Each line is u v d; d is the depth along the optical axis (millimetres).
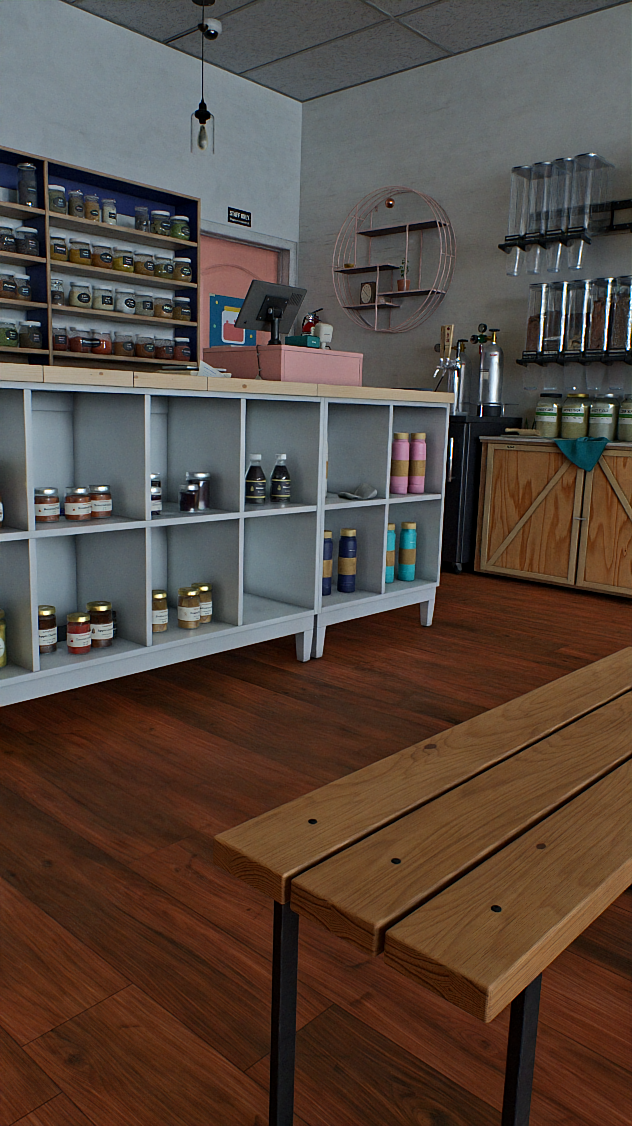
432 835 901
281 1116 1009
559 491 4325
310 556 2967
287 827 909
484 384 4812
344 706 2584
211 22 4645
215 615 2795
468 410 5116
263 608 2979
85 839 1746
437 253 5268
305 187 5940
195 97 5215
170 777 2051
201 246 5551
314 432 2886
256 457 2849
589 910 797
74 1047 1181
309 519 2949
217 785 2016
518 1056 754
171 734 2321
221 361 3350
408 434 3394
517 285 4925
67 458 2596
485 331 4870
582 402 4737
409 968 717
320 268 5932
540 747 1151
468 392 5086
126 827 1801
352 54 5069
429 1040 1215
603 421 4502
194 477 2656
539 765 1091
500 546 4589
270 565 3112
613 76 4417
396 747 2279
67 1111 1074
